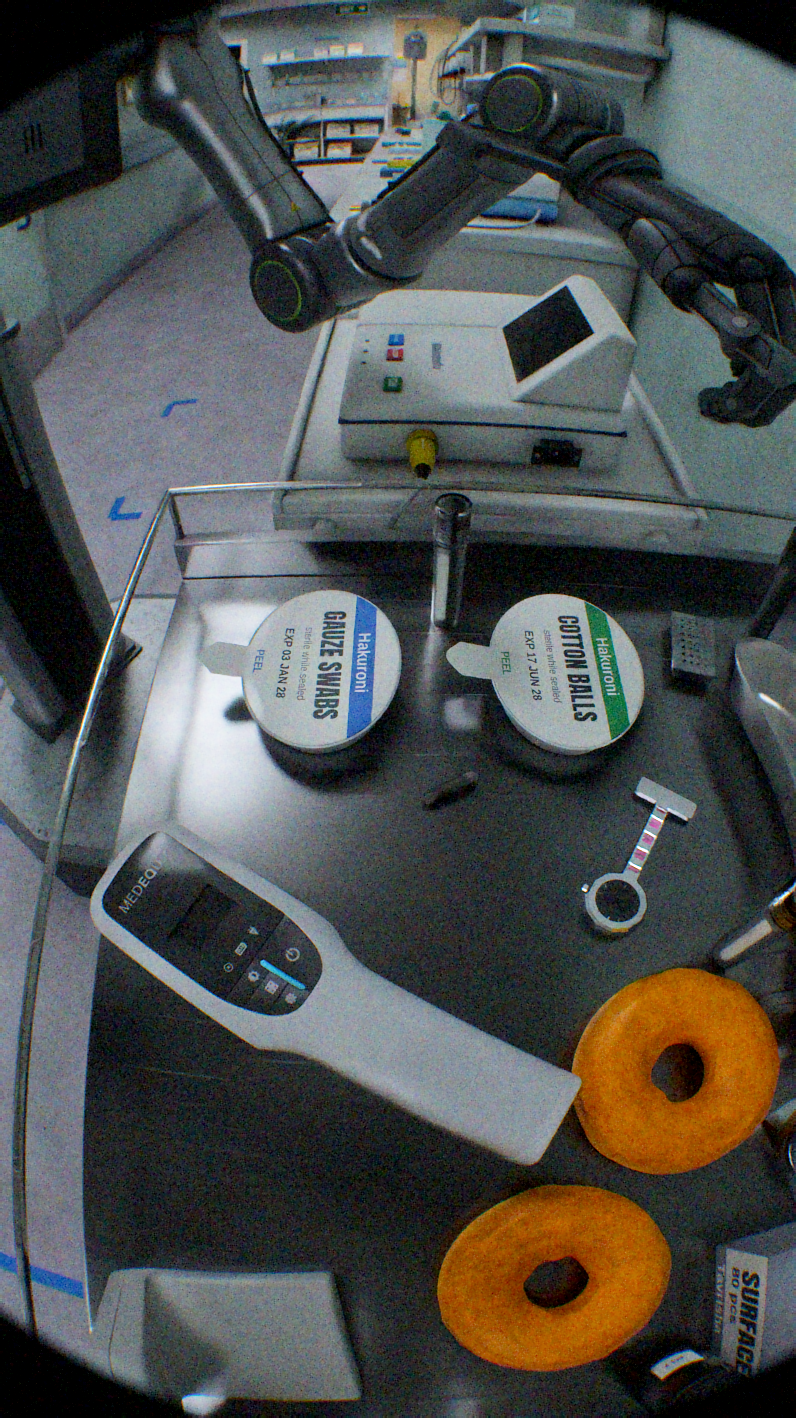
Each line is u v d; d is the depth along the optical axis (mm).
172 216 3704
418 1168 254
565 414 606
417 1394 177
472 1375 185
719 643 437
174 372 2354
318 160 5868
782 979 306
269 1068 279
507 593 454
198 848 284
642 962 314
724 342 264
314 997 246
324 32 4478
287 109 5172
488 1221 218
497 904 332
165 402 2204
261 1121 263
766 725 357
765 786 374
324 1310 192
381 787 368
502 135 305
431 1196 246
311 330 2560
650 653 429
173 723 386
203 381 2292
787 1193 234
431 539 435
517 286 983
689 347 798
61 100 327
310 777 370
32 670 969
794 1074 274
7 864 1190
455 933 323
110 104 376
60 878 1098
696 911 330
